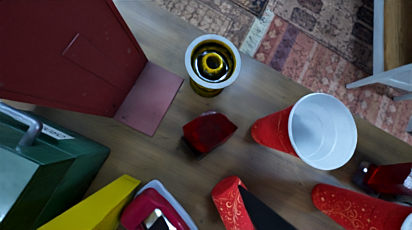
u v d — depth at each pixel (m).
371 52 1.271
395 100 1.225
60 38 0.098
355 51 1.248
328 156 0.137
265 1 1.181
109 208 0.125
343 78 1.193
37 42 0.088
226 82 0.166
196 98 0.225
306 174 0.234
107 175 0.194
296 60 1.152
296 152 0.120
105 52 0.139
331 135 0.146
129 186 0.172
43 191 0.119
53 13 0.088
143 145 0.205
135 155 0.202
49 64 0.099
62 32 0.098
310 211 0.227
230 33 1.101
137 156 0.202
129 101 0.209
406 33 1.004
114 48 0.147
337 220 0.186
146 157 0.204
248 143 0.227
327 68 1.184
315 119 0.161
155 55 0.225
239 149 0.224
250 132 0.230
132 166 0.200
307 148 0.163
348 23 1.277
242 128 0.229
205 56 0.170
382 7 1.039
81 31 0.109
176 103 0.220
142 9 0.232
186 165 0.210
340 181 0.241
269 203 0.220
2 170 0.101
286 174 0.229
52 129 0.168
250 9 1.155
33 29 0.083
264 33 1.142
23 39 0.081
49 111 0.195
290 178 0.229
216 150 0.219
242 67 0.243
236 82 0.238
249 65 0.245
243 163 0.222
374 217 0.148
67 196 0.153
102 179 0.193
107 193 0.142
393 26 0.995
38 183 0.111
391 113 1.215
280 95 0.246
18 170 0.102
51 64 0.100
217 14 1.107
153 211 0.167
